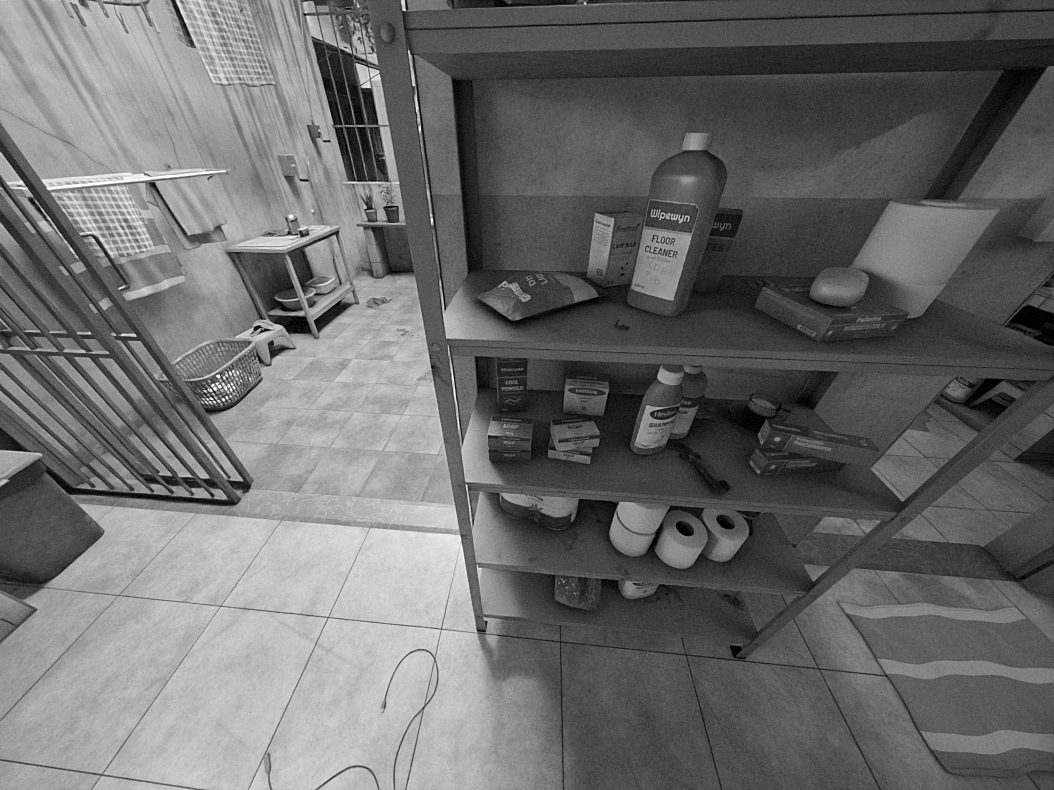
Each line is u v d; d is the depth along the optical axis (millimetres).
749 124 577
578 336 489
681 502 654
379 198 3802
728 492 653
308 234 2686
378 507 1520
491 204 684
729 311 557
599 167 632
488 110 597
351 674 1049
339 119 7980
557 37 297
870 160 591
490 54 392
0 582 1273
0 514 1130
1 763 902
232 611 1191
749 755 908
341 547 1377
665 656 1082
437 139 629
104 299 1683
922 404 867
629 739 933
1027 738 926
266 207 2771
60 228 942
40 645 1113
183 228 1900
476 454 735
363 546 1380
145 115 1914
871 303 493
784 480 676
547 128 605
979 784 866
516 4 322
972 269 676
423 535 1417
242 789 864
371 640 1120
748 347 461
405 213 390
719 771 885
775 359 460
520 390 808
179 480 1483
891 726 952
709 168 426
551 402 879
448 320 534
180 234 1915
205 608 1199
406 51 309
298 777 880
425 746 924
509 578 1142
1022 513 1488
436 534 1421
